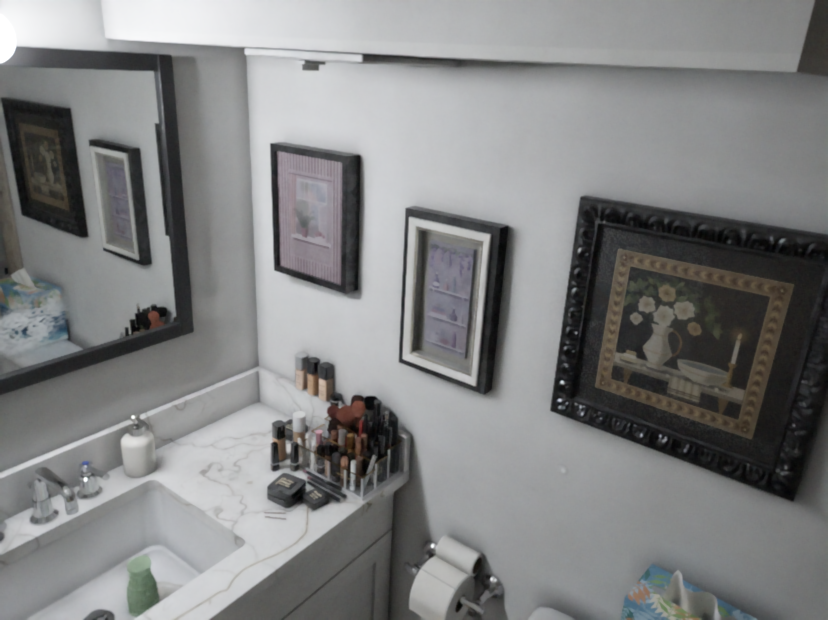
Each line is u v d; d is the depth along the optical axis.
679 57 0.692
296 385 1.748
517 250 1.268
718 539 1.173
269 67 1.545
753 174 0.991
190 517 1.473
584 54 0.750
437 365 1.420
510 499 1.440
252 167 1.673
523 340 1.313
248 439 1.698
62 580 1.399
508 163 1.232
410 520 1.655
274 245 1.633
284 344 1.781
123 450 1.504
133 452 1.498
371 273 1.518
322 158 1.456
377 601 1.724
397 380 1.556
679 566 1.234
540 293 1.262
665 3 0.687
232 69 1.561
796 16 0.624
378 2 0.900
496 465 1.439
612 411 1.214
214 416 1.762
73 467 1.466
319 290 1.640
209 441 1.680
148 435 1.526
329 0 0.950
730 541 1.161
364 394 1.639
